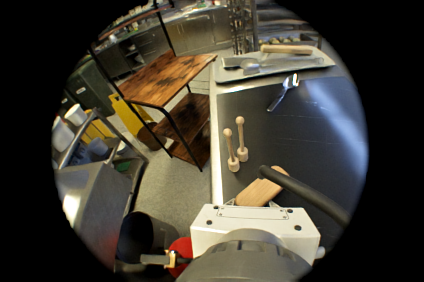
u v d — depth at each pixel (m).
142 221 0.891
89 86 1.835
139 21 2.794
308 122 0.298
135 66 3.297
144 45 2.842
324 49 2.210
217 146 0.318
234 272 0.054
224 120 0.363
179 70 0.916
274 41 1.058
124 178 0.473
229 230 0.117
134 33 2.612
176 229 1.021
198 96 1.301
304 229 0.105
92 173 0.378
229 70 0.517
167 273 0.582
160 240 0.730
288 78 0.390
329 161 0.236
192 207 1.105
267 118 0.333
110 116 2.381
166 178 1.325
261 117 0.339
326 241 0.168
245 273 0.052
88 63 1.768
